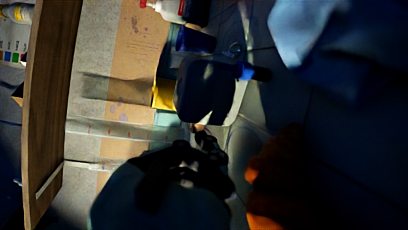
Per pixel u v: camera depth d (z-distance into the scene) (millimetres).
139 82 486
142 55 481
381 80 69
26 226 300
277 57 160
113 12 457
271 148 119
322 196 90
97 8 449
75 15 412
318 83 99
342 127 89
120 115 486
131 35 471
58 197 477
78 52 452
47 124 358
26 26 420
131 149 500
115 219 78
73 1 385
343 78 83
